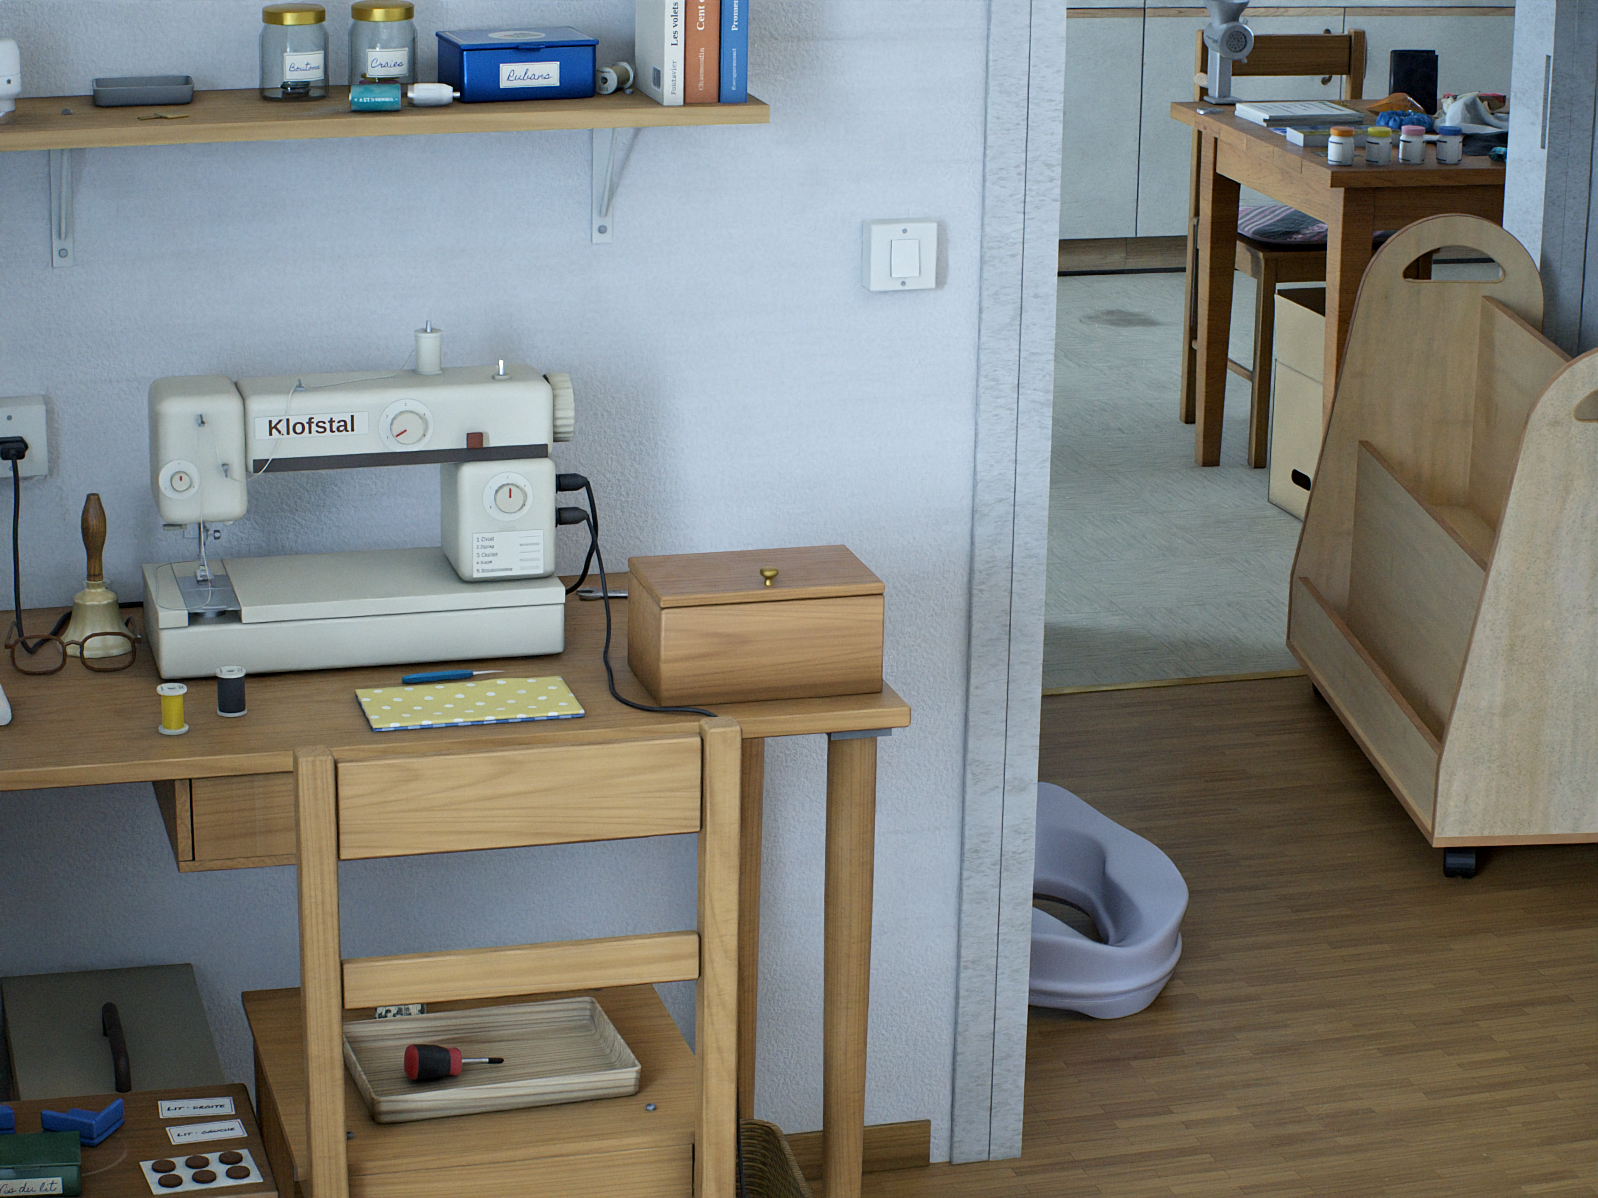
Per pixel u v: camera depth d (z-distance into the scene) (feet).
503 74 11.352
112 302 11.707
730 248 12.259
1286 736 18.462
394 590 11.341
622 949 10.015
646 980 10.065
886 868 13.116
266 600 11.207
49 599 11.937
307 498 12.093
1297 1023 14.876
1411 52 23.156
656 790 9.898
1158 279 29.709
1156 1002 15.074
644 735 10.876
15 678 11.162
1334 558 19.102
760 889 12.765
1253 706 18.926
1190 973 15.386
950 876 13.199
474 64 11.310
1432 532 17.473
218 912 12.434
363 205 11.854
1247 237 23.774
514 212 12.008
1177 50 29.211
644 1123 10.393
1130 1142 13.739
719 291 12.293
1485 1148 13.707
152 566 11.544
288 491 12.067
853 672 11.173
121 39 11.461
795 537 12.636
